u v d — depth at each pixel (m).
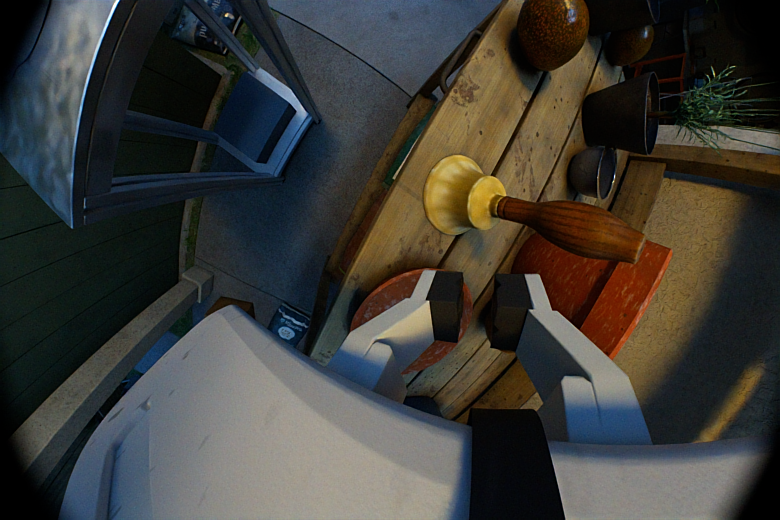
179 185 0.220
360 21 0.609
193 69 0.384
